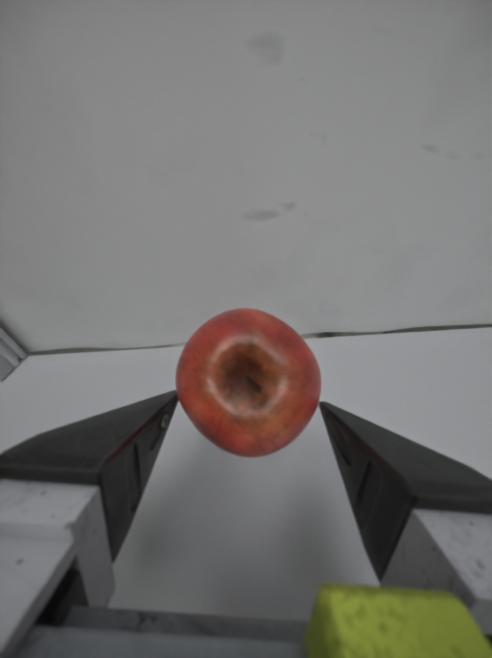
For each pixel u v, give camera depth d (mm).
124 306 221
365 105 146
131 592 114
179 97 133
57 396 205
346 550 128
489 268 253
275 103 136
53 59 116
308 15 116
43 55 115
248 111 137
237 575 120
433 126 156
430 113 151
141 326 241
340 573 121
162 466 161
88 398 205
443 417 198
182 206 173
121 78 125
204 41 119
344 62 131
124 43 117
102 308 219
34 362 238
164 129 142
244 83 129
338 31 122
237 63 124
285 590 116
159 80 128
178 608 110
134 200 164
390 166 171
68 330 239
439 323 308
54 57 116
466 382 231
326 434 183
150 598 113
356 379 230
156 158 151
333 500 147
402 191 183
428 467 57
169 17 114
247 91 131
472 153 168
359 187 179
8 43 111
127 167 151
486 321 314
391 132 157
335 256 218
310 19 117
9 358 224
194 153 152
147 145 146
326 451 172
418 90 143
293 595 114
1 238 172
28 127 130
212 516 139
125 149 145
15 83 119
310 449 173
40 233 169
